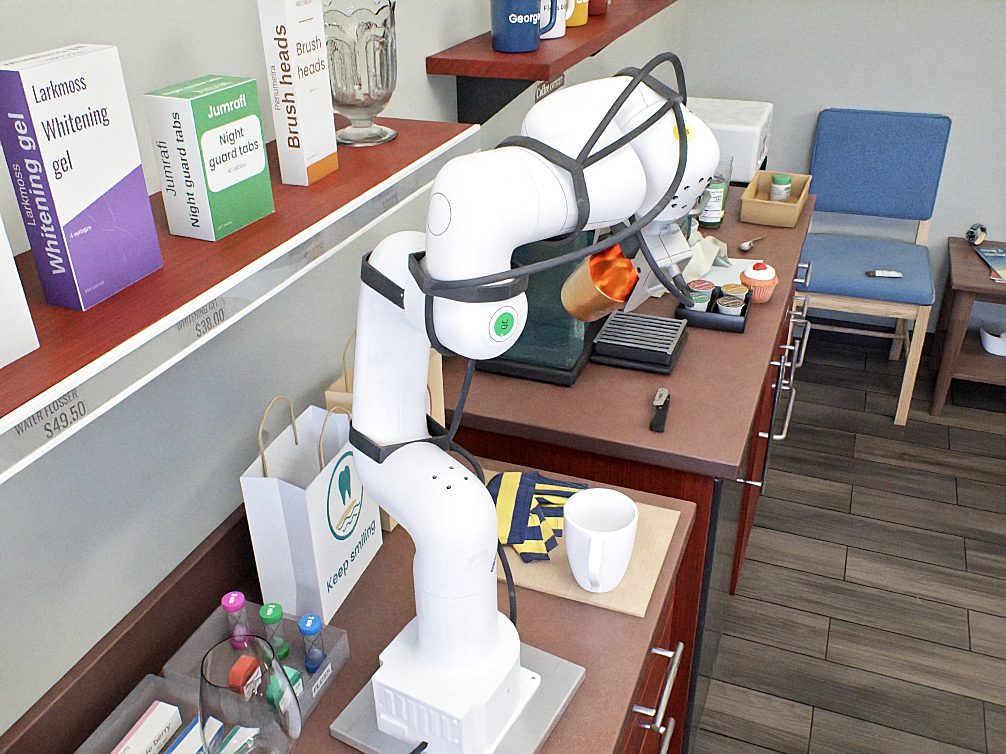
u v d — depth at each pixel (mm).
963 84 3029
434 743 887
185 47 914
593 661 1021
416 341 854
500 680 884
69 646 905
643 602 1095
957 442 2983
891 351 3459
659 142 802
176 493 1020
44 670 879
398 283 773
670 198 718
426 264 729
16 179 628
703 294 1757
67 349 614
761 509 2697
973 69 2998
